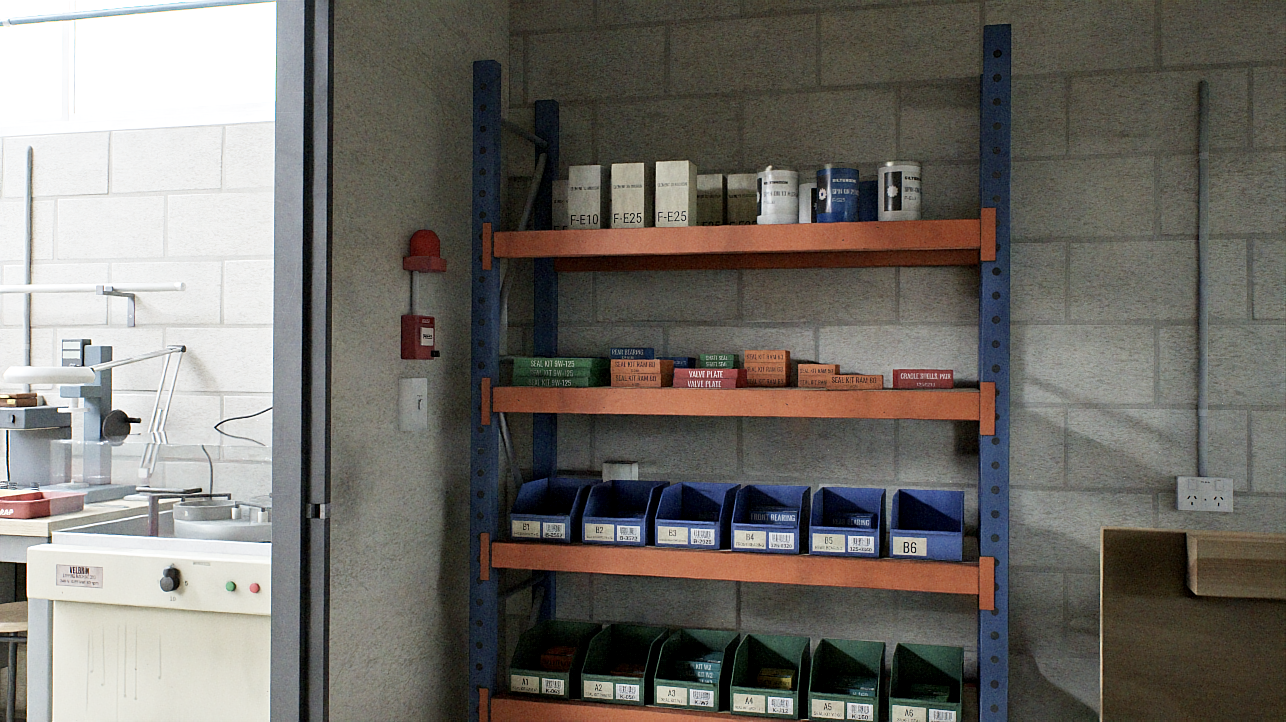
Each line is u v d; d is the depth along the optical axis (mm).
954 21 2838
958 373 2829
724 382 2582
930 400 2395
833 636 2906
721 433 2986
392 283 2507
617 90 3067
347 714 2330
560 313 3104
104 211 3498
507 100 3140
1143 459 2715
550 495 2901
